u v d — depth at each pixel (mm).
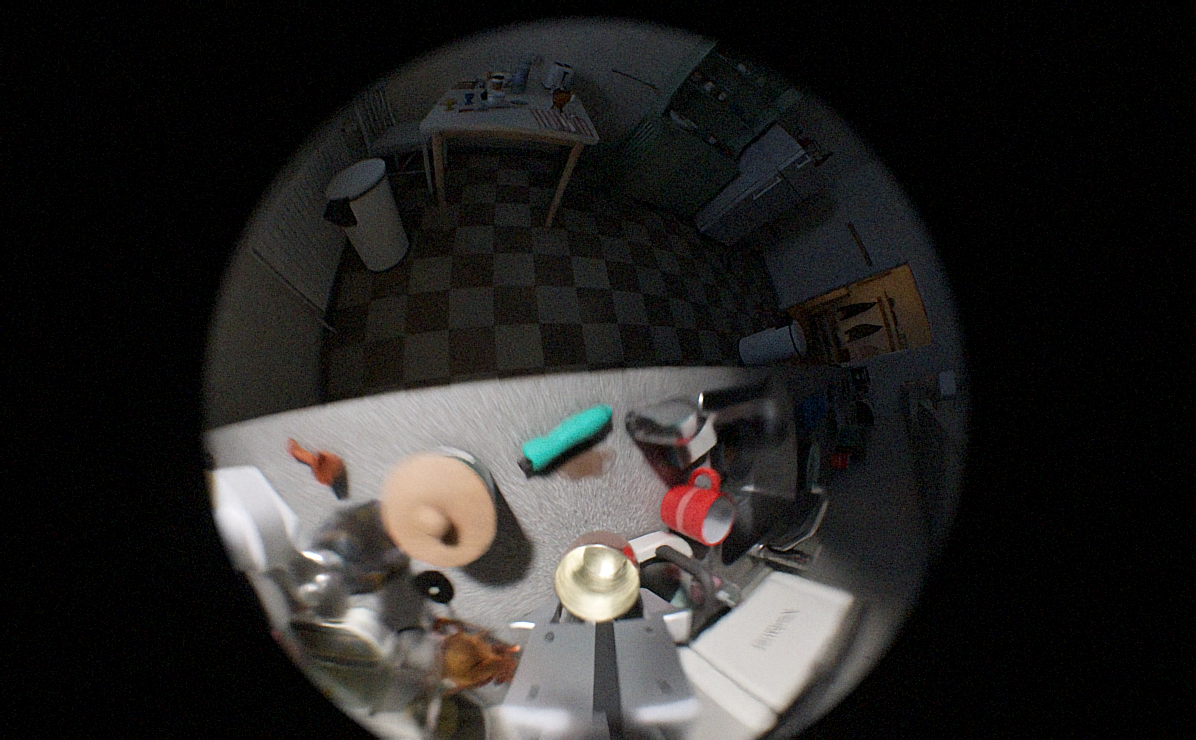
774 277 2412
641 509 345
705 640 121
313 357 676
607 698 60
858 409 1265
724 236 1936
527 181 1316
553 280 1312
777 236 2069
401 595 202
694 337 1688
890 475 517
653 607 157
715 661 97
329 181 360
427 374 1020
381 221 645
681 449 339
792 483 581
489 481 228
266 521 99
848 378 1184
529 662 90
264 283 267
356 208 477
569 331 1316
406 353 983
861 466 757
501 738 130
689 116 911
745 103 609
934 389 375
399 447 235
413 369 994
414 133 586
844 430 856
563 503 303
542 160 1388
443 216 942
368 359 898
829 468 761
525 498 286
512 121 507
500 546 267
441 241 1073
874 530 345
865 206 817
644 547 297
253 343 275
